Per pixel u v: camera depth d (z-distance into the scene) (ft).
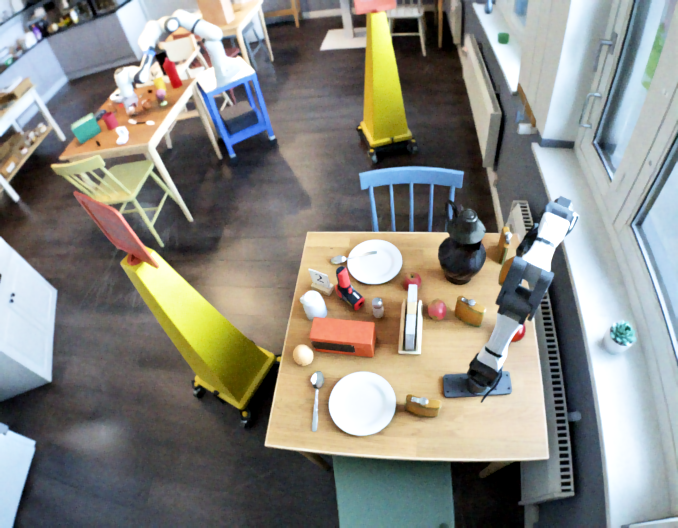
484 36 8.166
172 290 4.142
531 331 3.806
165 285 4.039
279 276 7.699
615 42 3.372
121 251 8.754
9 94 10.832
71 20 15.604
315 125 10.682
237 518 5.094
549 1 3.970
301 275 4.612
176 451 5.803
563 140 4.852
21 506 5.215
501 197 7.530
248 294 7.534
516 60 6.582
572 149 4.910
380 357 3.882
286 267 7.810
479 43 8.858
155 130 7.231
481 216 7.967
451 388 3.555
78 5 14.469
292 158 9.897
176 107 7.798
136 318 7.516
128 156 11.301
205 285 7.800
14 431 6.157
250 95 10.193
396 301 4.244
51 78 16.267
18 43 15.249
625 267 3.586
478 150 9.240
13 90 10.360
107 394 6.537
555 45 4.025
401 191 8.680
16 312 6.480
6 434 5.238
